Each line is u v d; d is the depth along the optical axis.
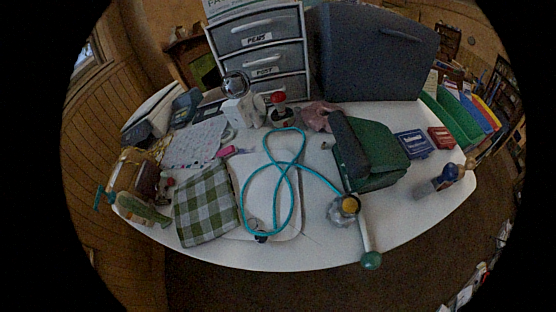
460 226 0.408
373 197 0.190
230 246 0.166
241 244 0.169
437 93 0.422
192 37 0.780
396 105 0.330
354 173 0.130
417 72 0.247
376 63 0.250
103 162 0.284
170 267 0.536
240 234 0.176
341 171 0.217
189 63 1.015
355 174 0.130
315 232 0.173
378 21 0.163
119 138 0.460
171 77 0.820
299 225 0.179
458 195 0.132
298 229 0.175
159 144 0.379
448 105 0.366
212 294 0.460
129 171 0.180
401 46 0.199
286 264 0.146
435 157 0.204
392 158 0.149
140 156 0.226
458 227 0.416
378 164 0.138
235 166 0.260
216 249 0.162
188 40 0.811
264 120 0.348
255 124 0.319
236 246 0.167
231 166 0.262
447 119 0.269
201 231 0.173
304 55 0.274
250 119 0.282
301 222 0.181
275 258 0.153
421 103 0.329
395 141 0.182
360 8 0.148
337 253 0.147
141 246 0.413
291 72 0.304
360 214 0.167
